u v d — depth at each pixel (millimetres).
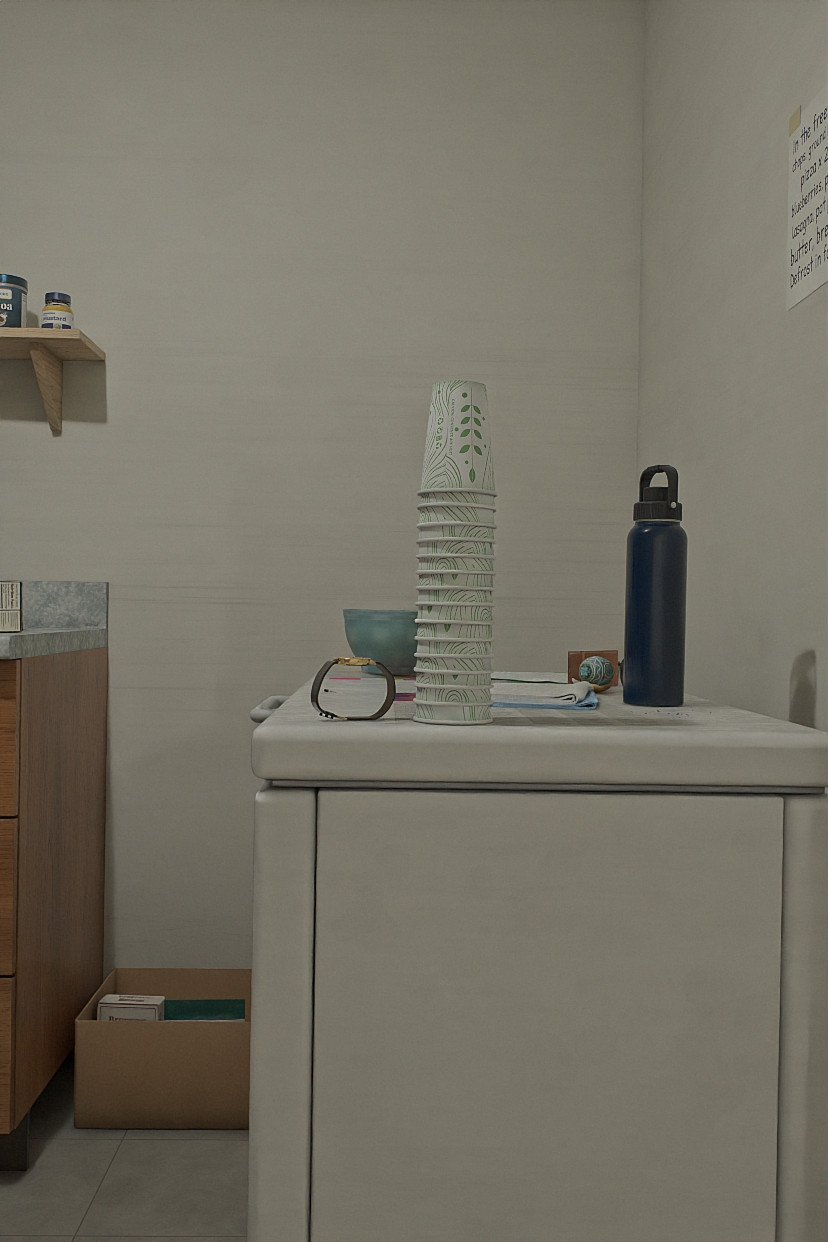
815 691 1373
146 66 2346
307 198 2355
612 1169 1033
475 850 1029
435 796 1028
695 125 1959
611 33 2367
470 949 1029
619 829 1031
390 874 1027
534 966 1031
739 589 1673
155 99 2347
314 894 1033
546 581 2372
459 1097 1030
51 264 2344
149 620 2354
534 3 2363
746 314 1662
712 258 1842
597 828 1031
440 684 1063
